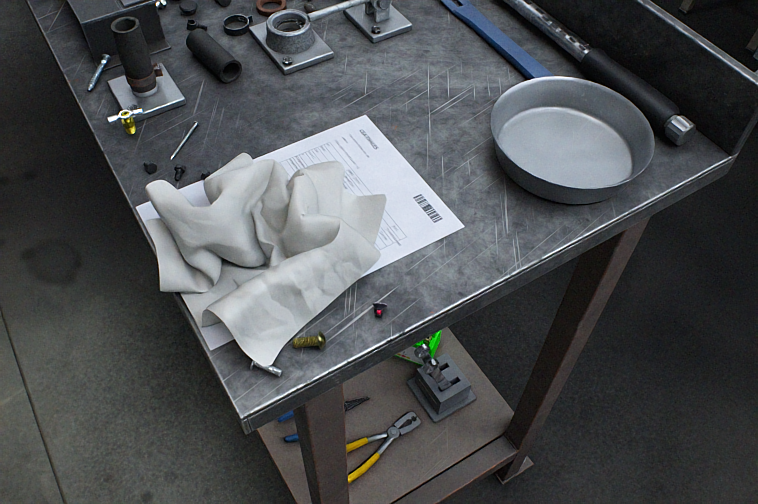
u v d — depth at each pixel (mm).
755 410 1461
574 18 758
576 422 1440
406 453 1216
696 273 1683
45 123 1975
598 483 1361
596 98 665
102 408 1442
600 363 1527
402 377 1307
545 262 582
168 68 719
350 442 1227
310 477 799
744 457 1396
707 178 656
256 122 669
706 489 1355
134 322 1572
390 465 1202
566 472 1374
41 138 1937
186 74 713
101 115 673
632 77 678
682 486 1359
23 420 1421
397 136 660
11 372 1488
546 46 752
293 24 738
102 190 1818
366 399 1274
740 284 1664
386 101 691
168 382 1482
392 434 1227
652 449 1406
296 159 639
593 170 633
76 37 751
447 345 1351
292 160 638
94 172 1858
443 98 696
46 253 1688
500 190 620
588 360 1531
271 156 641
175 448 1392
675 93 679
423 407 1270
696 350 1550
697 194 1845
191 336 1553
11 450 1381
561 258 596
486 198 614
